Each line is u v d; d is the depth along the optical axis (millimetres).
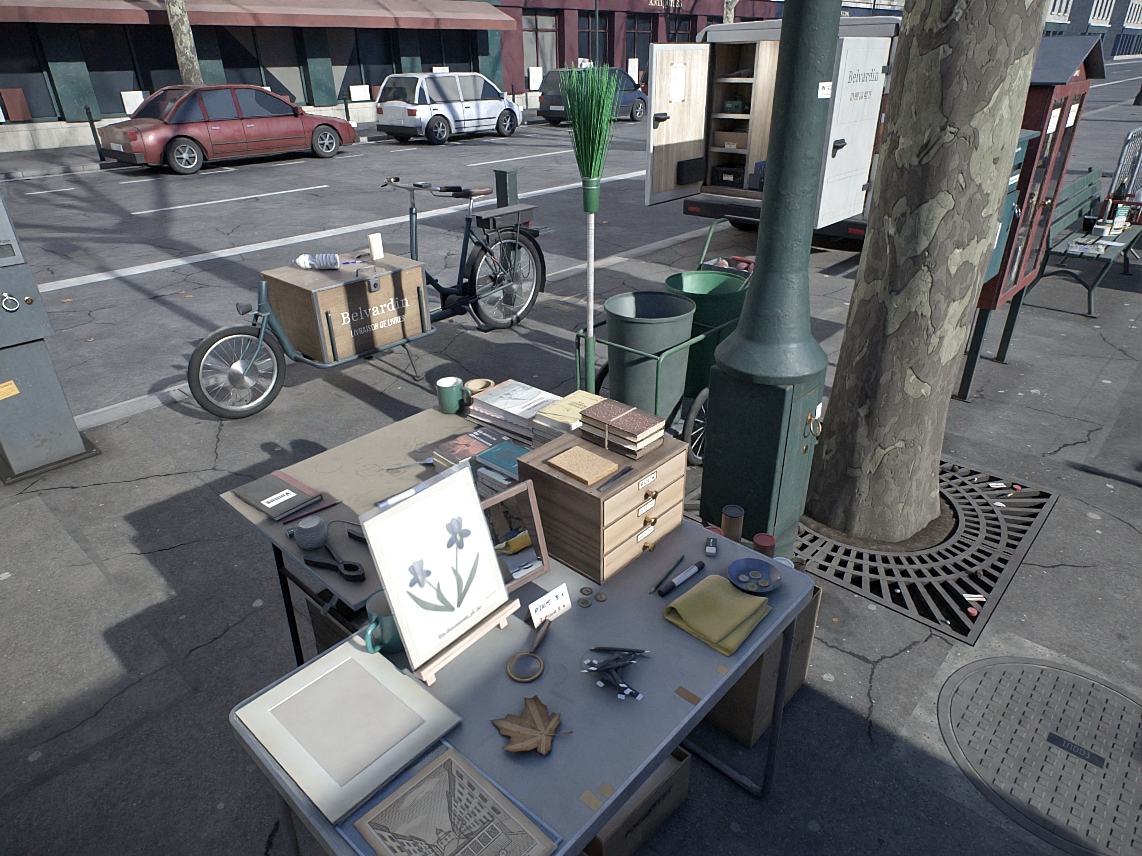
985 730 2013
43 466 3395
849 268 6336
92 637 2402
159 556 2791
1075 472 3231
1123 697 2108
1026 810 1801
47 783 1916
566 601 1432
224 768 1947
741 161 7174
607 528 1448
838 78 4944
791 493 2300
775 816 1799
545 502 1529
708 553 1578
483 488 1796
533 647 1331
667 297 3272
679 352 3078
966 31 2075
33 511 3089
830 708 2092
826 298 5575
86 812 1839
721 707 1993
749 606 1411
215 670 2262
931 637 2338
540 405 2096
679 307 3244
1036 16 2087
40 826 1807
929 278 2387
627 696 1239
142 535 2918
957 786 1864
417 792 1078
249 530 2937
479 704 1229
